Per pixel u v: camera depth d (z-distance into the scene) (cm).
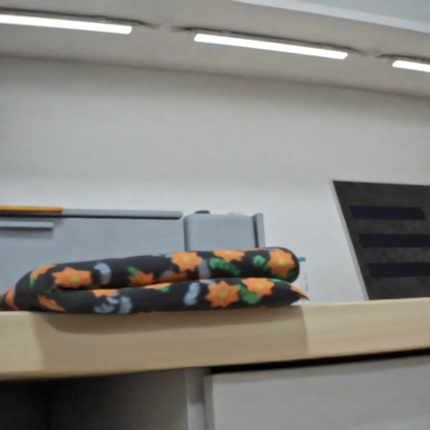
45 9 97.3
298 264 37.6
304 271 108.9
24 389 97.3
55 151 109.9
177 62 118.2
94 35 106.4
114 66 117.5
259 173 122.5
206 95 122.6
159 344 34.0
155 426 43.7
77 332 32.7
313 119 129.7
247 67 122.2
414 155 136.7
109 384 57.3
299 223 122.9
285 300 35.3
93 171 111.4
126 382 51.4
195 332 34.8
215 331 35.2
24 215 68.7
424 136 139.0
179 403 39.0
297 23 107.5
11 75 110.3
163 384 42.1
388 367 40.8
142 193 113.5
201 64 119.7
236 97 124.8
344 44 115.6
